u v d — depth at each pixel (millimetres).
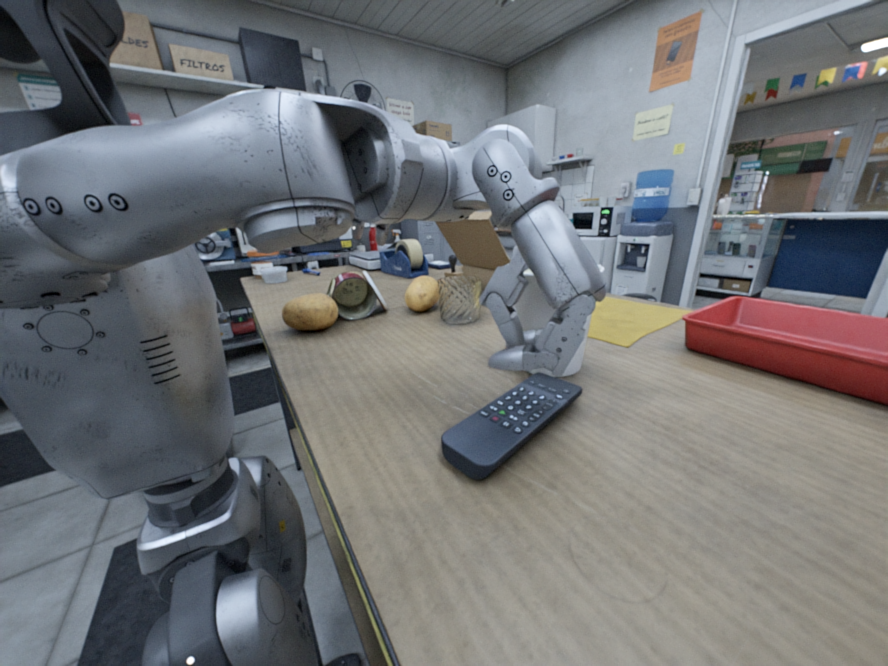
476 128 3851
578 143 3345
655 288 2872
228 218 170
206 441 349
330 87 2900
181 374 310
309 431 336
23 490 1472
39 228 164
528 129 3450
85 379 269
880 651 157
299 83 2614
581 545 212
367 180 204
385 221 225
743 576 191
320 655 877
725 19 2272
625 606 179
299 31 2705
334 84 2942
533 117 3367
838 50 3794
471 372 445
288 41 2506
